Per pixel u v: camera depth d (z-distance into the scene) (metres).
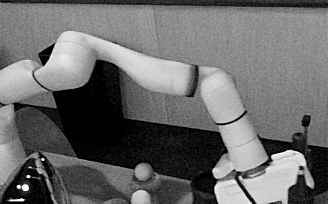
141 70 0.904
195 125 3.540
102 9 3.422
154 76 0.897
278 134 3.249
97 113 3.348
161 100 3.574
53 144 2.364
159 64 0.902
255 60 3.062
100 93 3.238
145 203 1.040
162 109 3.612
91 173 1.352
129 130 3.656
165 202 1.195
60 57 0.901
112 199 1.198
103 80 3.193
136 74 0.911
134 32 3.390
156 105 3.620
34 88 1.004
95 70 3.145
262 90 3.143
